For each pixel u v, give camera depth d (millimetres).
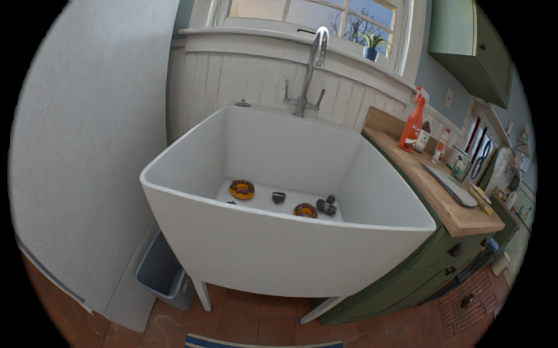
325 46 392
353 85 660
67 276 153
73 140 209
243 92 712
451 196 312
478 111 507
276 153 715
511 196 567
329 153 703
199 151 457
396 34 512
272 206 689
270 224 225
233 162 742
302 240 242
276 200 702
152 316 549
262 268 304
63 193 189
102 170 337
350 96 688
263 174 762
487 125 547
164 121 651
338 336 645
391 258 282
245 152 719
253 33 534
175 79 674
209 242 266
